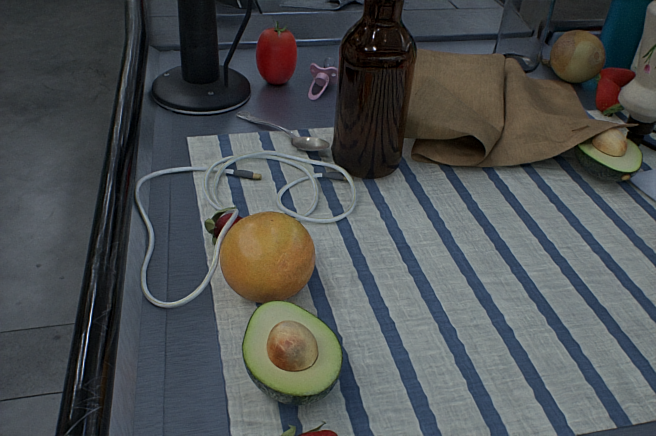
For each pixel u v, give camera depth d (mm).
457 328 551
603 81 871
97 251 551
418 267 611
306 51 988
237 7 1084
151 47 947
